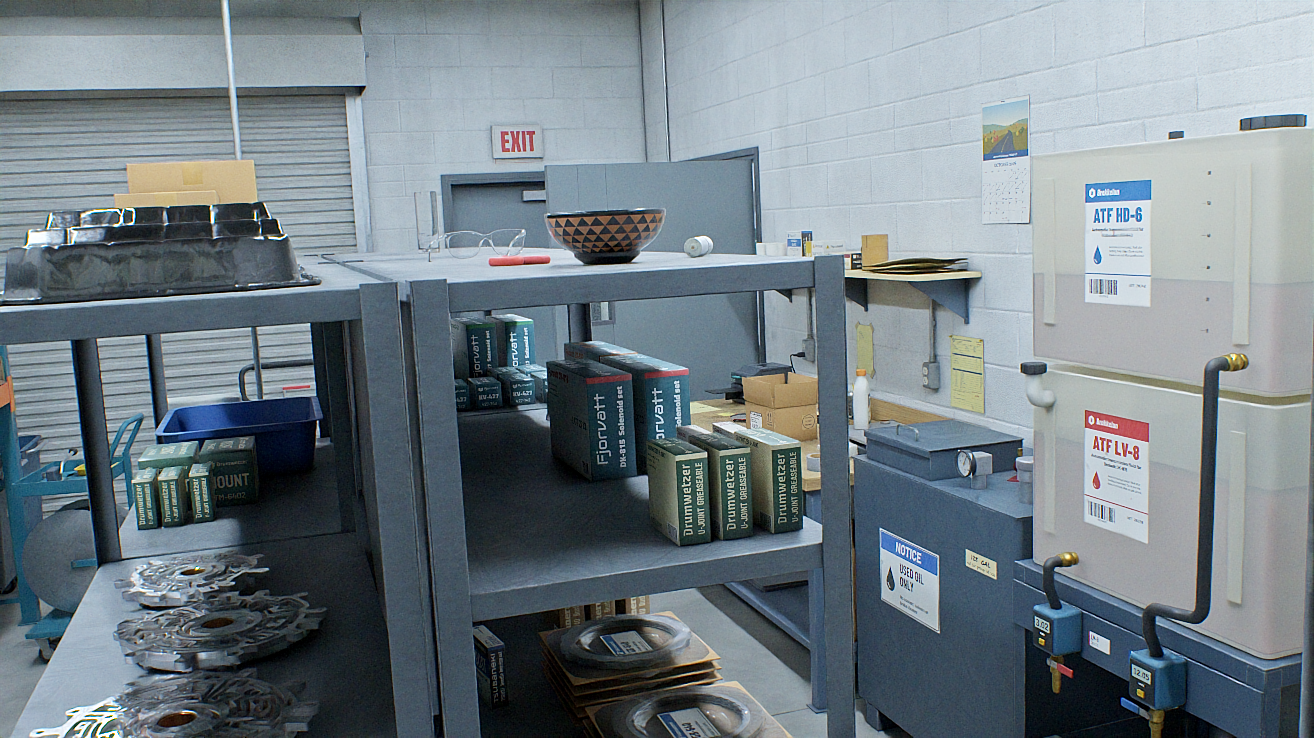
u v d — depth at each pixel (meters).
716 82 6.402
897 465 3.694
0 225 6.453
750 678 4.434
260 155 6.873
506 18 7.294
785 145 5.623
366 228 7.148
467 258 1.963
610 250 1.317
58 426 6.677
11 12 6.391
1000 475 3.543
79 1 6.497
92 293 1.053
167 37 6.269
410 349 1.104
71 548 4.991
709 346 6.021
